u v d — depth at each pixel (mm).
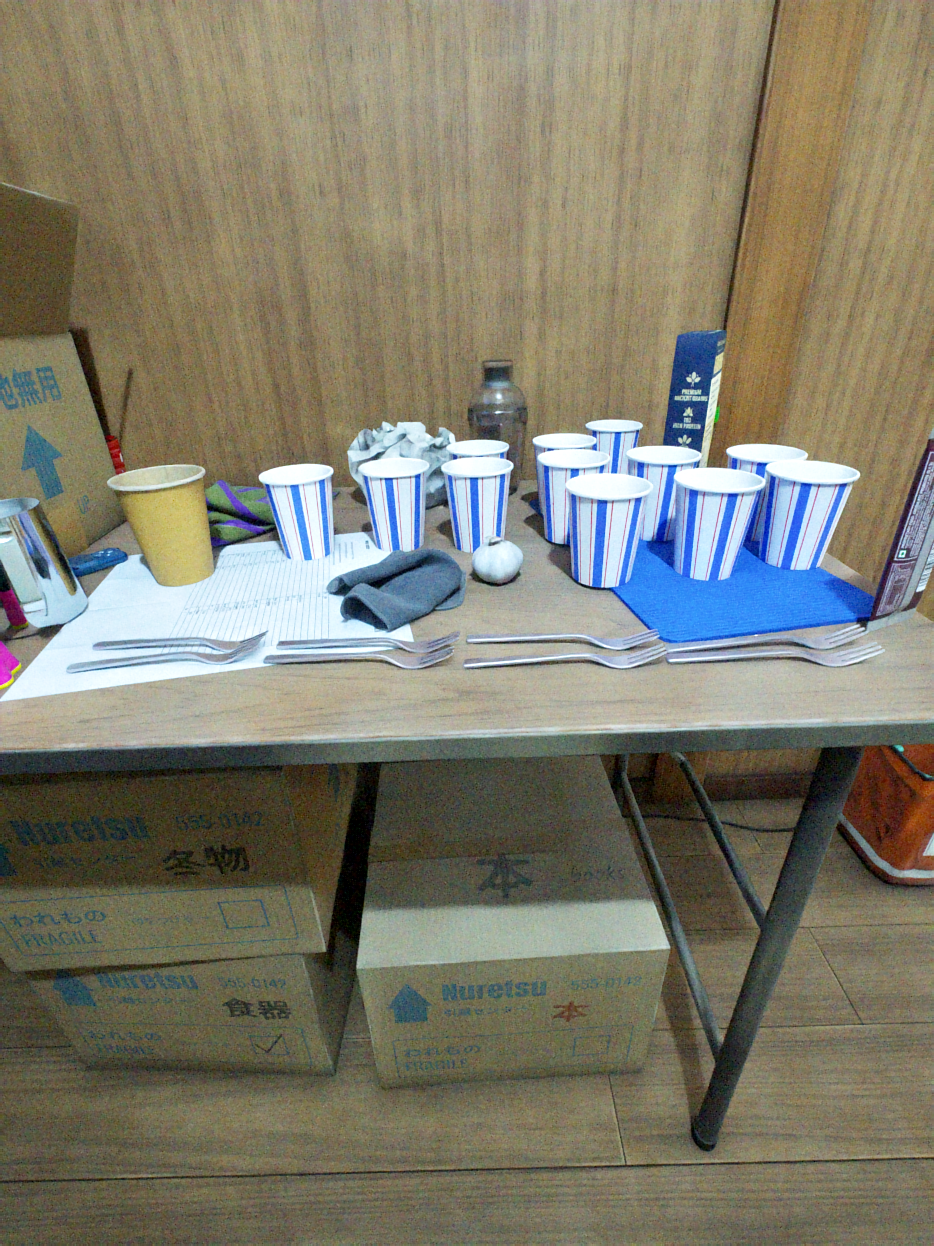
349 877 950
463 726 382
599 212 793
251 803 591
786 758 1266
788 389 889
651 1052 870
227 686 434
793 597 522
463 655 461
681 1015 914
